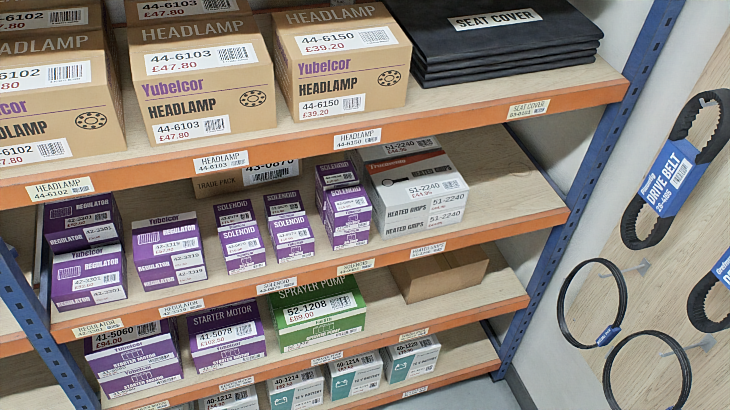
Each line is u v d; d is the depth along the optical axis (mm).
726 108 887
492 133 1608
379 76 981
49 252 1246
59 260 1153
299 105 970
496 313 1670
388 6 1179
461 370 1910
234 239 1204
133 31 933
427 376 1888
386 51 950
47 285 1186
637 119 1214
